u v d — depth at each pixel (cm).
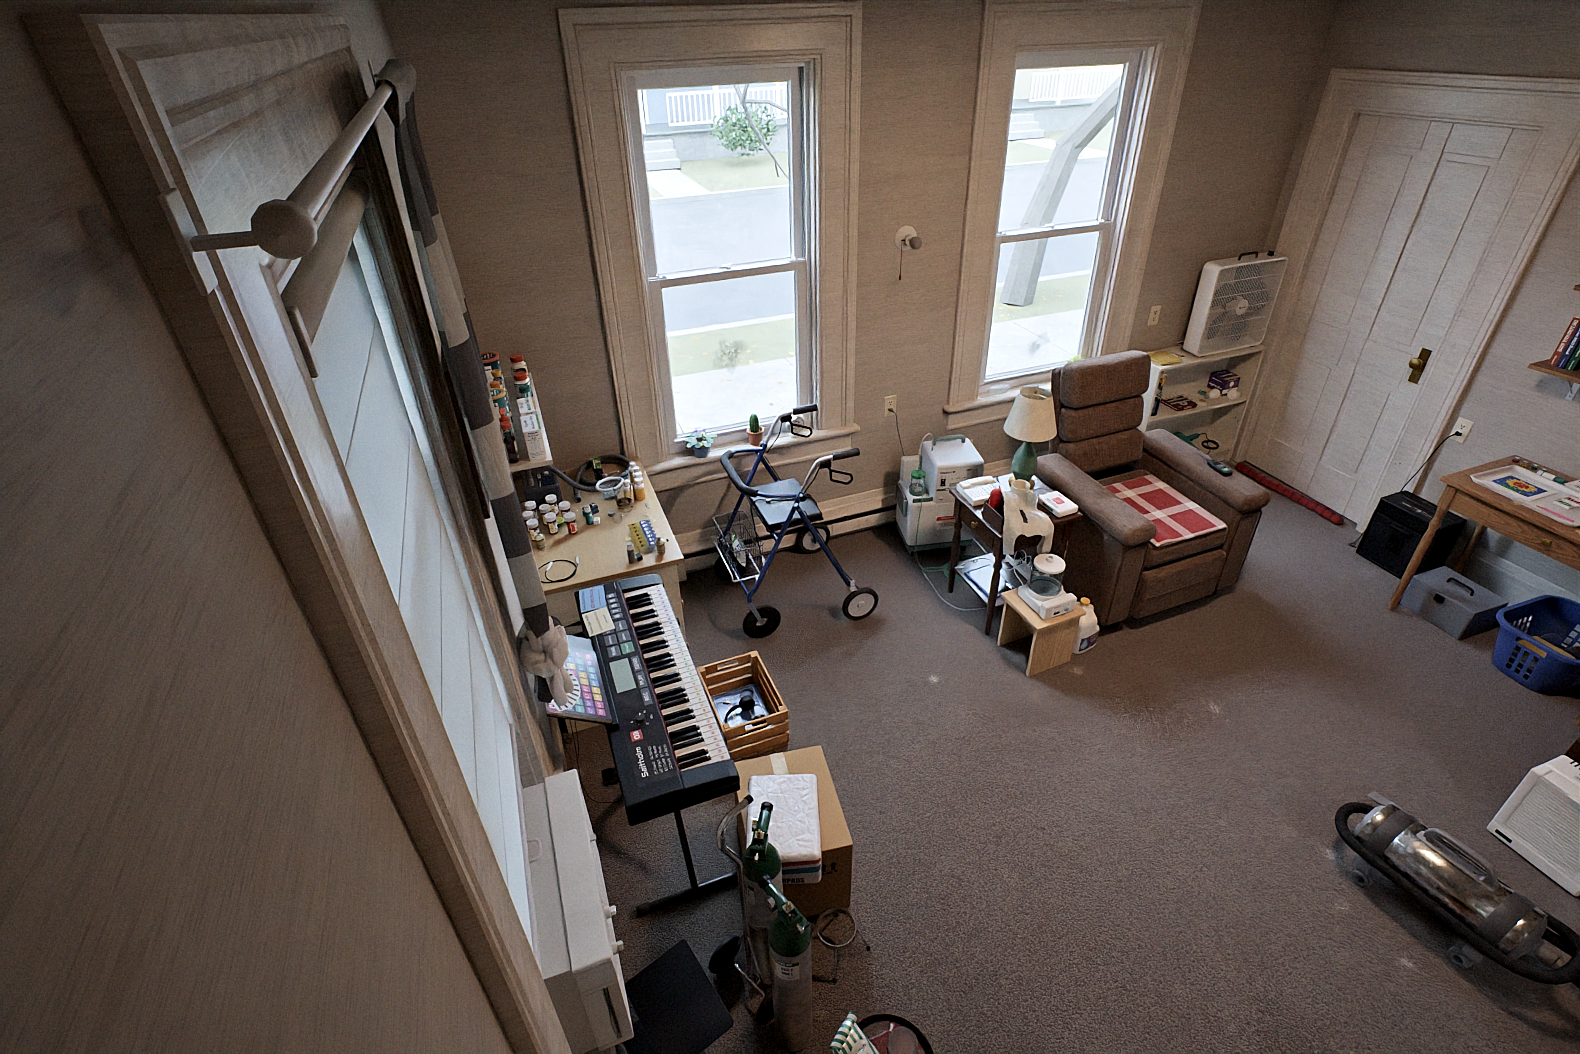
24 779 25.4
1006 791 295.7
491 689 169.1
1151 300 440.4
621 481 333.0
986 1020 228.6
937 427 429.4
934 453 398.3
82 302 35.2
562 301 323.0
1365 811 268.8
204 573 40.9
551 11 272.0
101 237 38.2
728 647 366.0
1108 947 245.4
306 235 37.9
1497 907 228.8
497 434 151.7
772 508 359.0
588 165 298.2
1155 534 334.2
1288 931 248.3
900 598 393.2
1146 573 350.8
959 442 407.6
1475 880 234.8
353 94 127.1
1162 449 389.8
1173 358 443.2
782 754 269.8
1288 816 283.2
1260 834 277.3
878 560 420.2
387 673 62.1
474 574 167.6
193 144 48.9
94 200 38.4
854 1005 232.9
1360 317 411.7
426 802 68.0
